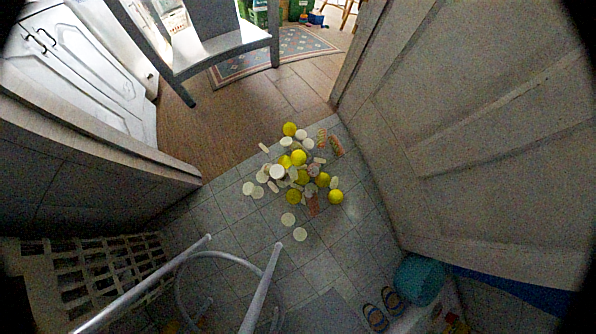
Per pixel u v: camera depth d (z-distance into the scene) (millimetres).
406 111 299
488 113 105
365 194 542
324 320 352
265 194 511
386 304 347
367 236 485
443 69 158
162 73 351
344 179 556
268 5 376
